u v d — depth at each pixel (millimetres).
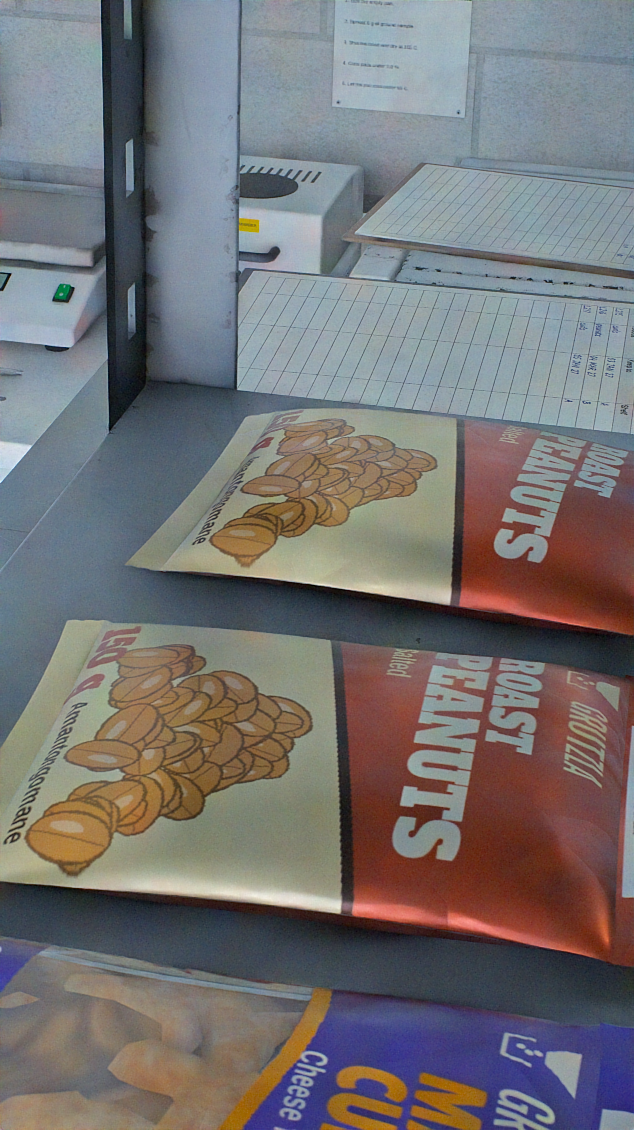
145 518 626
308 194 2442
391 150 2632
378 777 461
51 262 2469
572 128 2569
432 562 565
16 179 2762
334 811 451
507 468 602
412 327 1215
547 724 486
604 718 499
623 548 573
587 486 598
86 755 472
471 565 563
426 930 436
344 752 469
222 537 582
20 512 998
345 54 2587
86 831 449
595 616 554
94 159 2725
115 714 486
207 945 443
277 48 2605
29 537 612
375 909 437
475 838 444
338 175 2515
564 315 1240
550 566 562
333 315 1229
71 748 477
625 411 1111
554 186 1786
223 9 663
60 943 442
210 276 706
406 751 469
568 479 601
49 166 2743
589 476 608
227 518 589
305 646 514
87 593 582
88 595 581
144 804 454
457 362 1167
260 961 438
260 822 449
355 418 642
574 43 2522
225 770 462
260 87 2633
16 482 1029
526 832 446
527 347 1191
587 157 2581
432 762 466
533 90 2559
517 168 1851
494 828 446
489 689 496
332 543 573
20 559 599
